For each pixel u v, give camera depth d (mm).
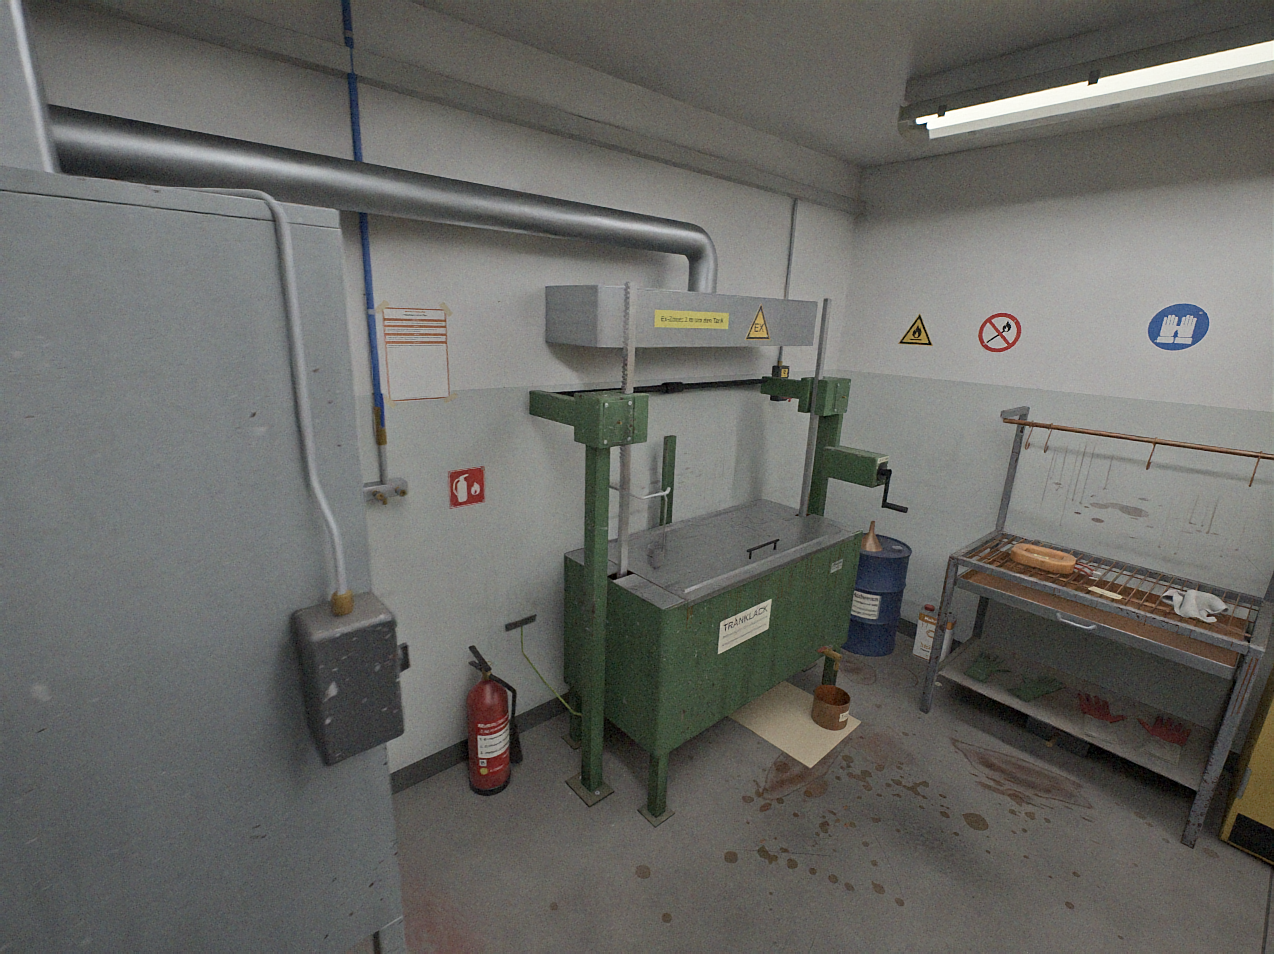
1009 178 2754
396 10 1648
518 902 1826
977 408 3004
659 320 2107
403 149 1739
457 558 2163
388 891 921
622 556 2096
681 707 2060
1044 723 2632
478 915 1782
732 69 2038
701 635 2041
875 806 2240
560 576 2505
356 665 710
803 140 2805
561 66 2000
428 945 1693
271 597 714
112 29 1303
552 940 1719
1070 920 1833
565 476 2403
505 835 2058
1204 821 2226
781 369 3117
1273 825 2004
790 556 2341
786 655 2471
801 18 1678
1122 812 2254
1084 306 2614
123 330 573
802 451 3521
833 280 3332
